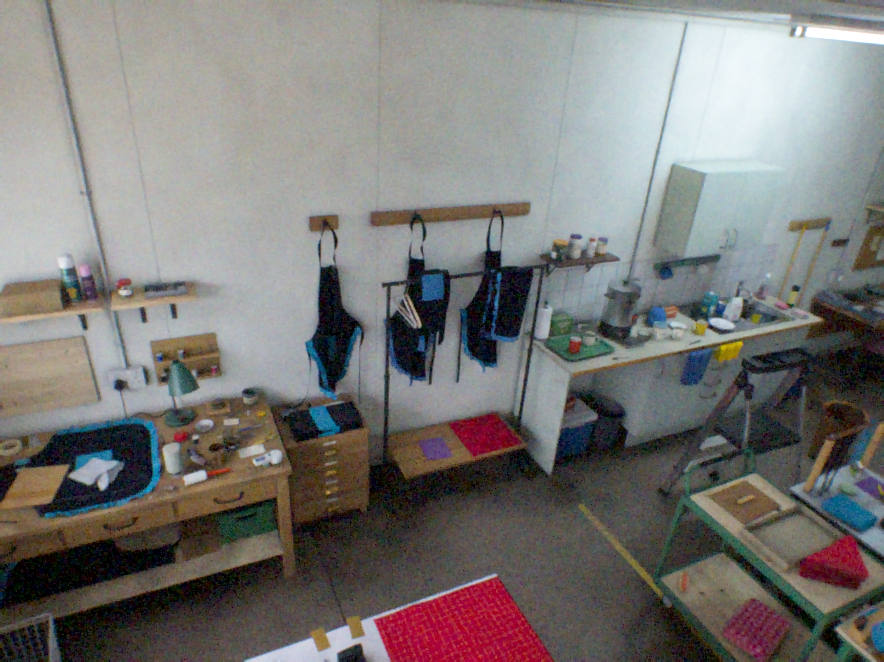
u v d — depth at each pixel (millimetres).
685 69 3839
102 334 3061
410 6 2959
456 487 4131
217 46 2690
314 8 2784
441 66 3164
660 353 4143
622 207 4154
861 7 2190
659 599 3389
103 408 3244
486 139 3473
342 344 3675
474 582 2329
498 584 2324
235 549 3259
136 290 2998
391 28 2969
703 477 4375
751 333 4523
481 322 4001
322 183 3185
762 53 4048
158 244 2975
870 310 5401
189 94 2731
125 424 3246
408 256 3613
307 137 3042
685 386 4501
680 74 3841
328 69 2934
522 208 3781
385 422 3750
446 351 4082
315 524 3750
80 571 3064
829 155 4839
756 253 5007
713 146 4252
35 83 2472
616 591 3423
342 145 3136
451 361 4142
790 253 5223
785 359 3456
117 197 2800
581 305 4413
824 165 4870
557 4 3254
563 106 3587
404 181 3378
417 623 2151
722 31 3824
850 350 6413
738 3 2569
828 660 2915
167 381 3281
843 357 6253
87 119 2608
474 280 3905
